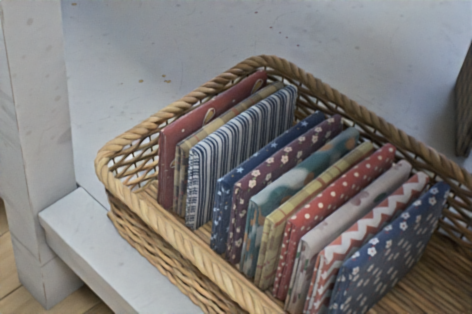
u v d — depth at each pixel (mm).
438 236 775
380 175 708
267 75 786
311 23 1046
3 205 1056
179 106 798
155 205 808
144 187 821
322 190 684
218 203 706
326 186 685
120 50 1008
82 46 1015
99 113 921
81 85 958
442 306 715
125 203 714
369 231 643
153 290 741
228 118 745
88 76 971
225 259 759
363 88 949
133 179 845
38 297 934
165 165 749
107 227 797
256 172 680
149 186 828
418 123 903
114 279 751
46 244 857
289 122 789
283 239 662
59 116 752
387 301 721
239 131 725
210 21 1051
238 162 759
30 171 768
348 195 676
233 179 690
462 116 870
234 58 993
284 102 759
